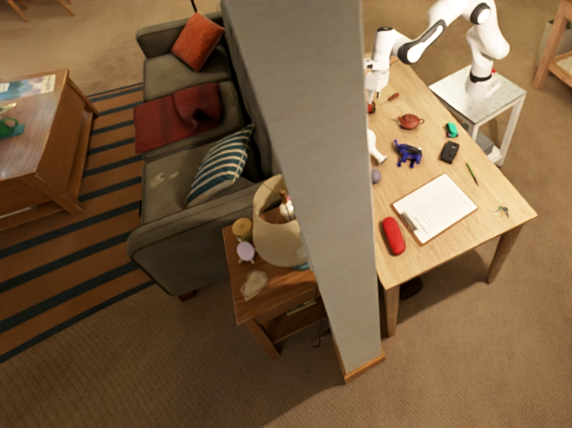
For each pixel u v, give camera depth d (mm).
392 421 1717
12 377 1990
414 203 1643
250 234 1675
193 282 1973
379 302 2058
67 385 1926
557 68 3039
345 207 866
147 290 2148
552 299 2050
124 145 2935
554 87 3306
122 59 3777
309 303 1870
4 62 3743
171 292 1975
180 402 1813
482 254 2237
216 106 2484
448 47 3794
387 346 1907
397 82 2254
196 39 2873
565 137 2883
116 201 2570
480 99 2171
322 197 803
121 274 2217
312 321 1837
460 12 1663
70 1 4588
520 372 1829
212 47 2871
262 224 1275
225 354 1910
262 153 2005
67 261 2303
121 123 3112
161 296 2121
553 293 2071
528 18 4150
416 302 2053
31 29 4172
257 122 1959
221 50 3106
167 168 2209
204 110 2432
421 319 1991
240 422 1747
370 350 1693
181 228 1744
